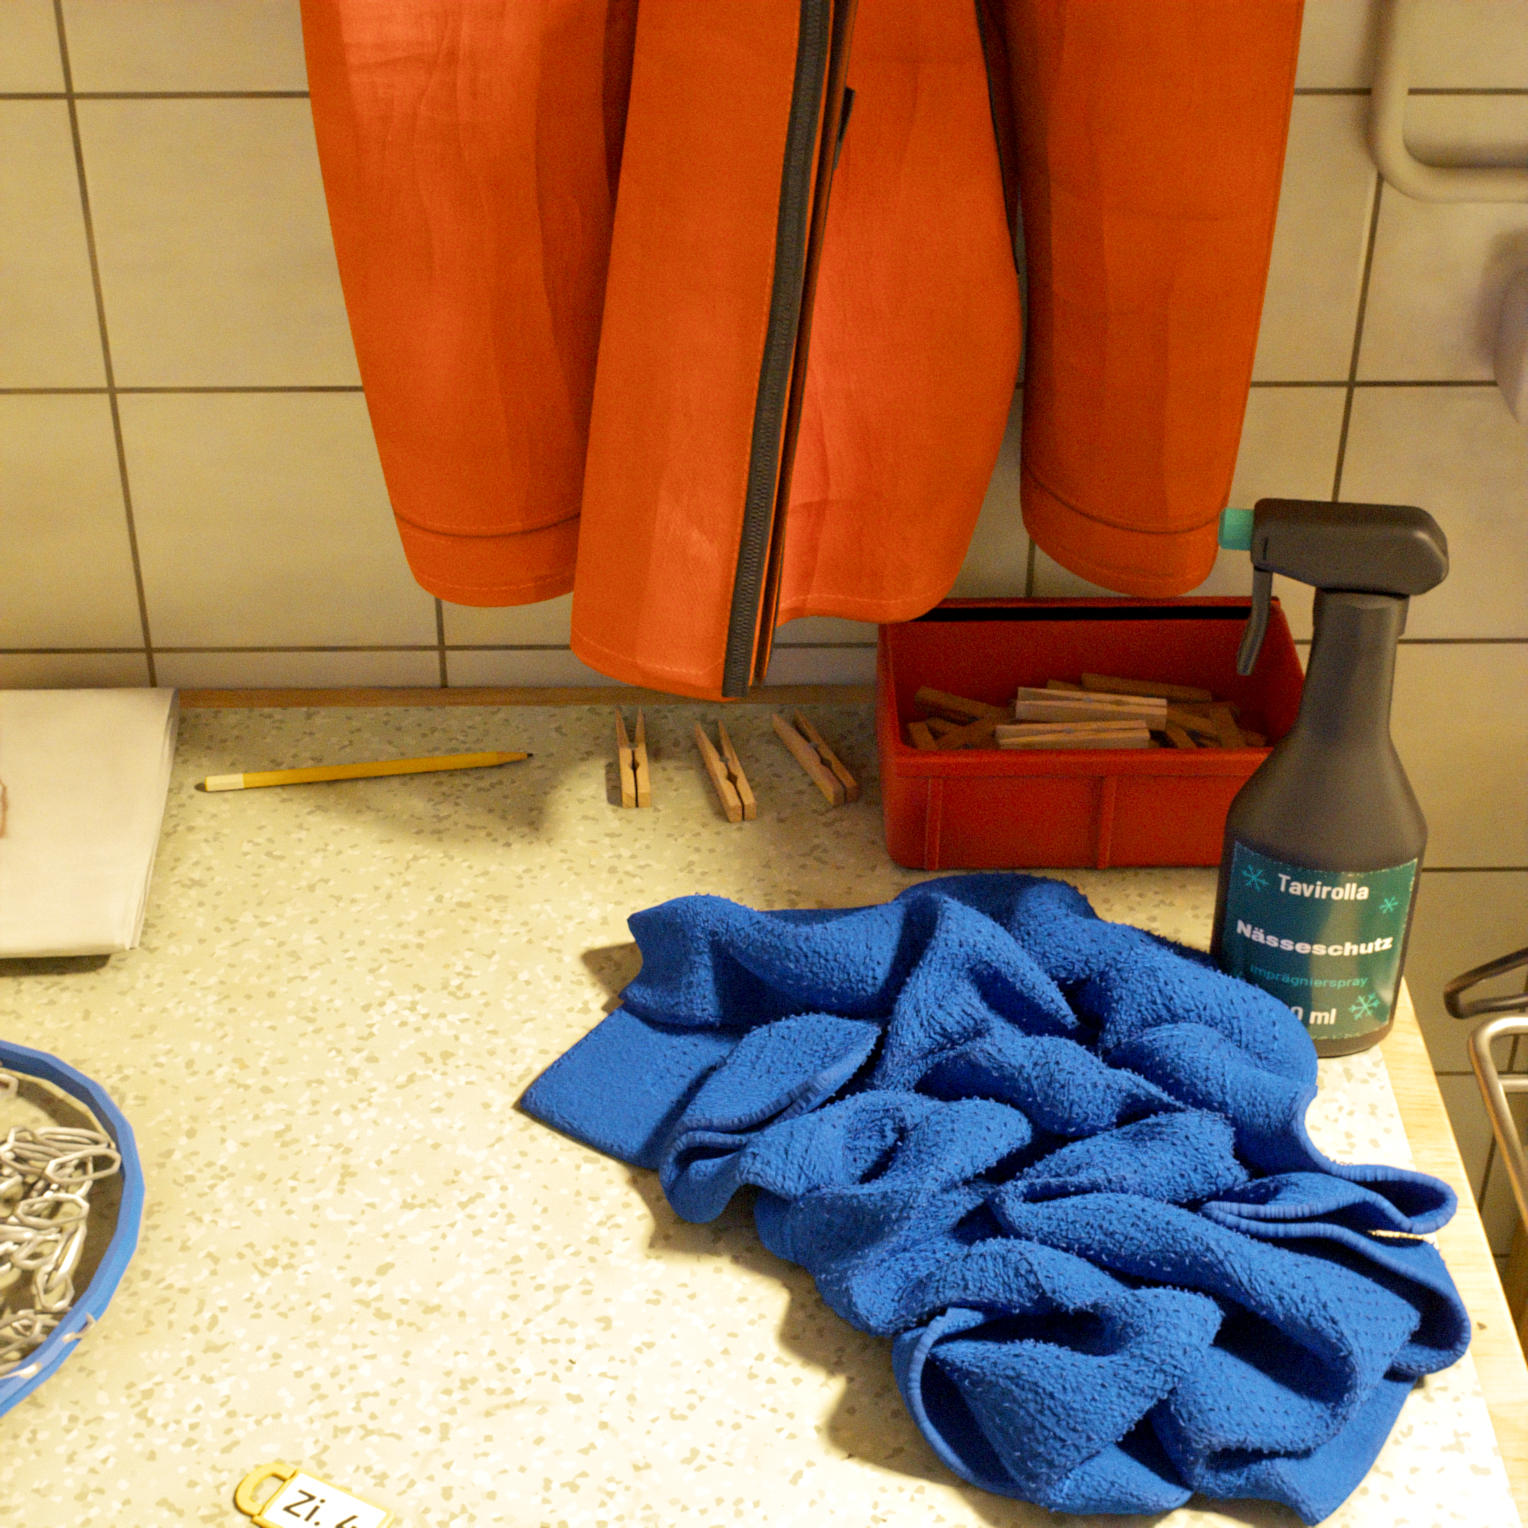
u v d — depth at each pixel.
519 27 1.141
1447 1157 1.187
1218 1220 1.074
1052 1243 1.073
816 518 1.270
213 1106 1.206
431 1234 1.145
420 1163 1.179
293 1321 1.107
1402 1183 1.119
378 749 1.418
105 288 1.337
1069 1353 1.029
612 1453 1.054
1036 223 1.241
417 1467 1.048
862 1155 1.136
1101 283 1.223
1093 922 1.224
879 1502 1.036
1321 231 1.333
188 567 1.428
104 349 1.356
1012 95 1.224
